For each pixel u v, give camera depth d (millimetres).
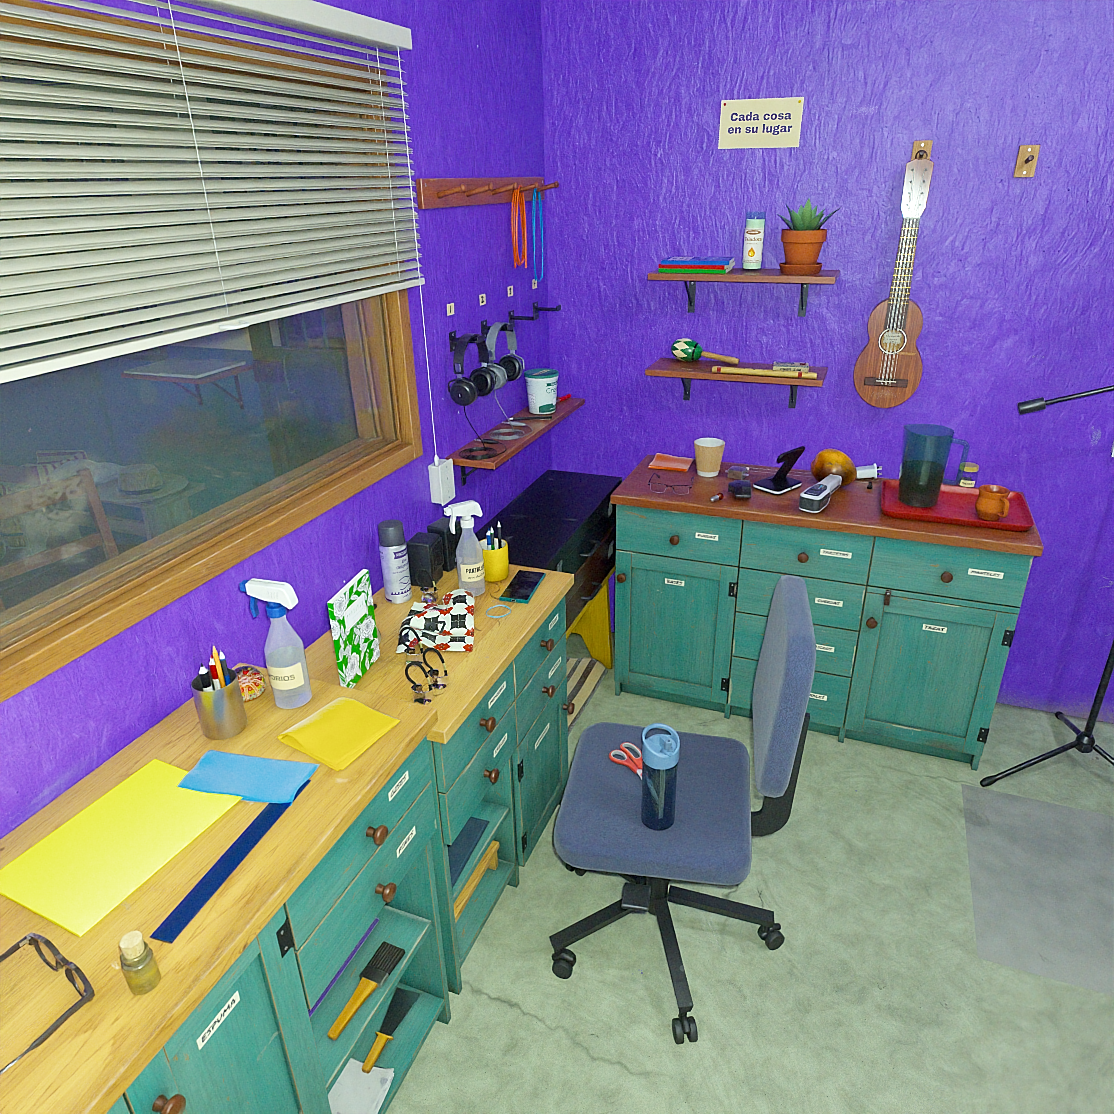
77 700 1277
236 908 1044
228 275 1394
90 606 1298
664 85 2429
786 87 2315
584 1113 1613
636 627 2748
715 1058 1708
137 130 1211
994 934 1970
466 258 2251
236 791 1235
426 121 1970
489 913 1964
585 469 3057
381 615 1907
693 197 2526
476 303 2343
